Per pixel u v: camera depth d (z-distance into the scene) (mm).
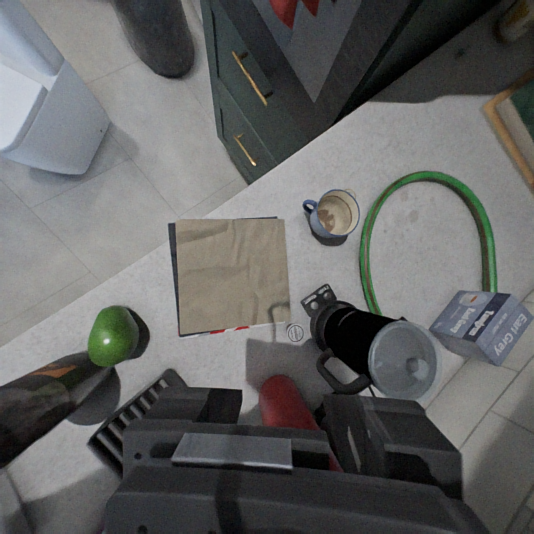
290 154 692
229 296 335
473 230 454
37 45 751
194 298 323
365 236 381
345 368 376
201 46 1267
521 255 476
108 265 1100
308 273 370
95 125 1050
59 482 282
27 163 857
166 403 87
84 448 289
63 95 865
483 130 472
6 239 1023
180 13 1032
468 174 458
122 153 1144
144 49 1098
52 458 282
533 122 460
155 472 58
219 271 333
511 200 479
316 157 386
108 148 1131
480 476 305
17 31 701
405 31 328
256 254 348
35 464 278
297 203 373
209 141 1247
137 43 1093
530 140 461
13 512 266
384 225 410
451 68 460
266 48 481
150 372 308
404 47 378
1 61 796
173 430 70
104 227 1106
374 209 387
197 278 326
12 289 1018
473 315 378
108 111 1142
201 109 1247
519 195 484
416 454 67
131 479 56
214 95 854
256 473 56
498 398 358
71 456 286
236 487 53
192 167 1218
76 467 286
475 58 474
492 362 351
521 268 474
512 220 476
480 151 468
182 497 52
